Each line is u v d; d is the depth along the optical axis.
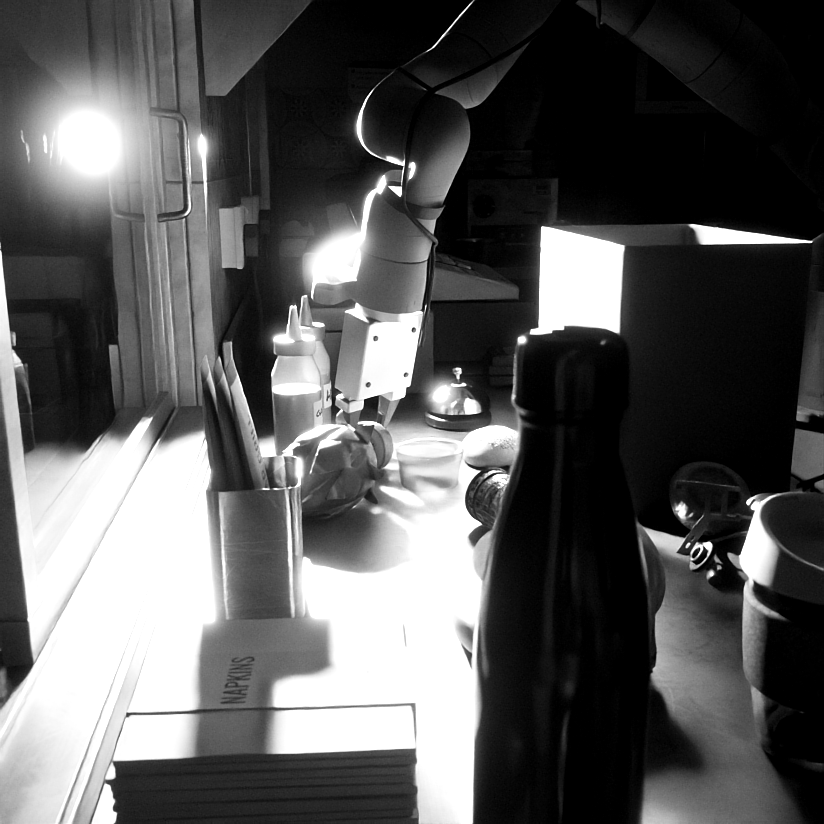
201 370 0.665
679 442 0.900
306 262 1.546
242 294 1.757
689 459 0.906
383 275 0.936
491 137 3.826
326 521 0.905
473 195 3.429
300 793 0.475
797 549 0.527
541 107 3.818
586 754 0.359
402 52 3.720
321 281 0.935
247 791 0.473
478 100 0.931
